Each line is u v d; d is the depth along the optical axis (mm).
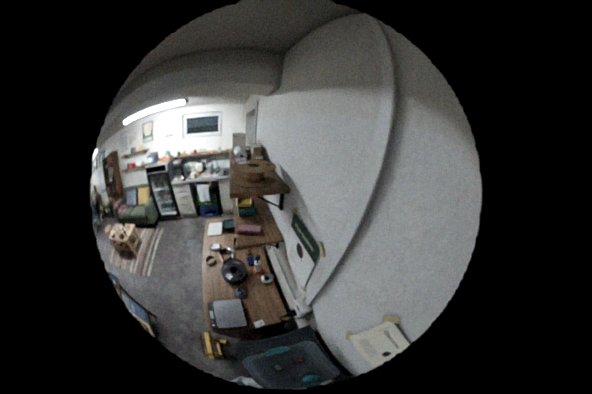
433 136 98
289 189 573
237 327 525
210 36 212
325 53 246
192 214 2547
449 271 56
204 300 650
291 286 676
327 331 340
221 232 1280
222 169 2768
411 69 77
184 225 2304
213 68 409
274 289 848
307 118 399
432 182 114
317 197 398
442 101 54
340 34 162
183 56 282
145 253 1388
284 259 744
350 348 202
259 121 1069
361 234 251
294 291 639
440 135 85
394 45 66
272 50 446
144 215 1719
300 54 357
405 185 160
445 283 53
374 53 125
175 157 2138
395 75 113
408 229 155
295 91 445
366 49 135
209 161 2395
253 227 739
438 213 104
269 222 822
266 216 871
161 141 1981
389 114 150
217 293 732
